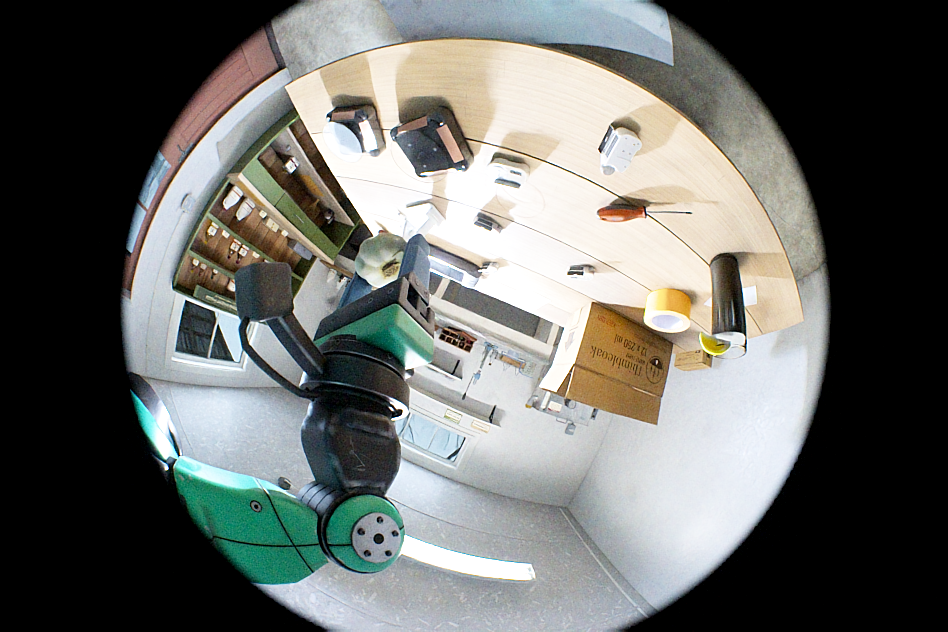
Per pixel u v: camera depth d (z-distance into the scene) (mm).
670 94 291
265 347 1592
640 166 171
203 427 452
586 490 1860
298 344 62
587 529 1337
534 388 2395
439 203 426
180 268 398
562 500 1975
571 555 922
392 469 74
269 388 1691
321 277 2219
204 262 613
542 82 134
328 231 1856
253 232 1088
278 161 985
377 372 83
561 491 2018
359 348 87
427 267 148
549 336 1887
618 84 96
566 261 433
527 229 396
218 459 395
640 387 463
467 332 1967
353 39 358
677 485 802
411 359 105
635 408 439
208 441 416
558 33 108
